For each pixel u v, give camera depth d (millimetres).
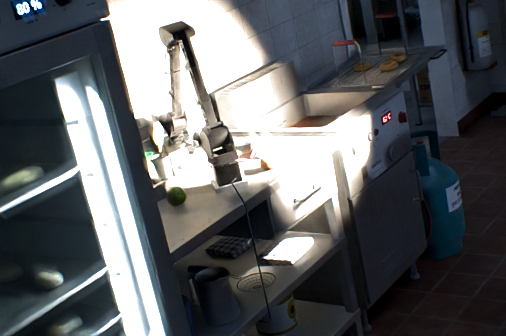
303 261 3260
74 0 2041
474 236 4322
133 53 3388
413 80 6127
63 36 2017
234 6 3883
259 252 3425
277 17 4145
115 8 3307
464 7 5698
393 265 3726
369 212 3552
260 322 3429
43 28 1970
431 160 4135
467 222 4496
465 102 5894
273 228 2973
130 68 3377
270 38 4103
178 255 2573
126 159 2192
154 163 3111
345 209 3470
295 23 4266
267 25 4082
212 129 2960
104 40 2119
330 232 3389
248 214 3013
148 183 2251
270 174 3028
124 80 2175
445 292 3848
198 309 3066
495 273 3916
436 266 4102
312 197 3162
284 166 3079
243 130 3647
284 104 3916
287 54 4217
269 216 2959
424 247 3959
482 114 6130
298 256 3288
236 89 3673
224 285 2902
